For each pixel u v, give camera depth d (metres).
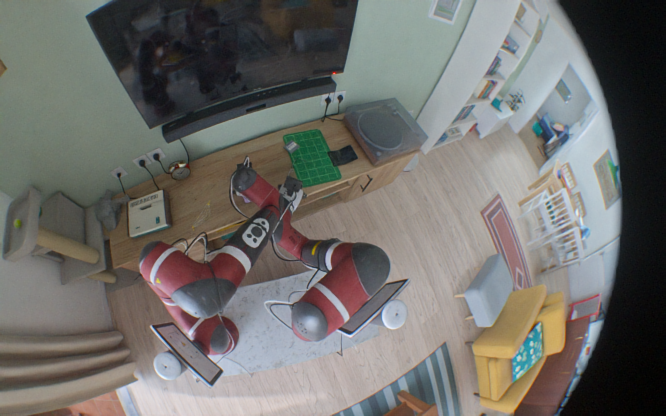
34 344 0.500
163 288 0.429
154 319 1.351
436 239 1.451
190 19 0.508
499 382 0.550
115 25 0.409
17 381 0.296
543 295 0.575
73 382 0.584
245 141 1.287
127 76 0.587
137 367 1.198
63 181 0.889
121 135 0.872
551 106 1.626
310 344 0.971
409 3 0.623
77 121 0.679
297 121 1.287
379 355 1.171
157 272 0.427
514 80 1.467
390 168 1.270
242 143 1.238
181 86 0.730
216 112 0.920
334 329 0.375
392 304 0.484
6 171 0.581
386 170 1.273
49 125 0.601
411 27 0.773
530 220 1.368
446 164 1.719
